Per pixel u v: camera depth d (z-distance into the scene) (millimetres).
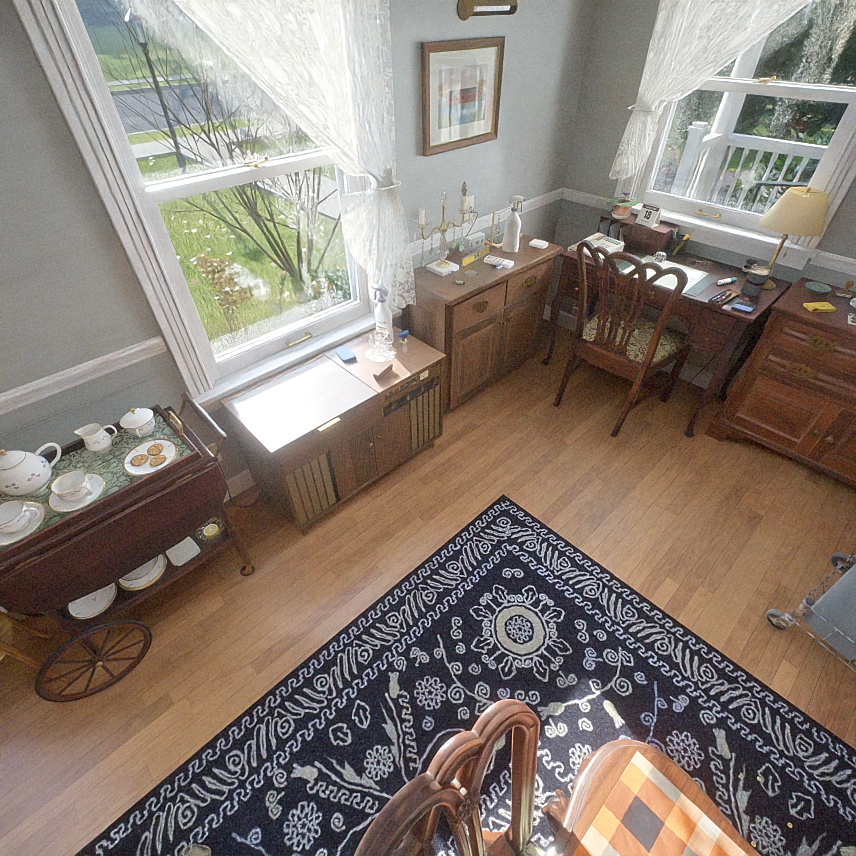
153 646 1800
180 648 1794
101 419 1723
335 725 1594
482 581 1982
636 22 2325
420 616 1872
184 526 1577
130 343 1664
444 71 1986
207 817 1418
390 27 1752
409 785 667
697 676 1698
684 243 2554
